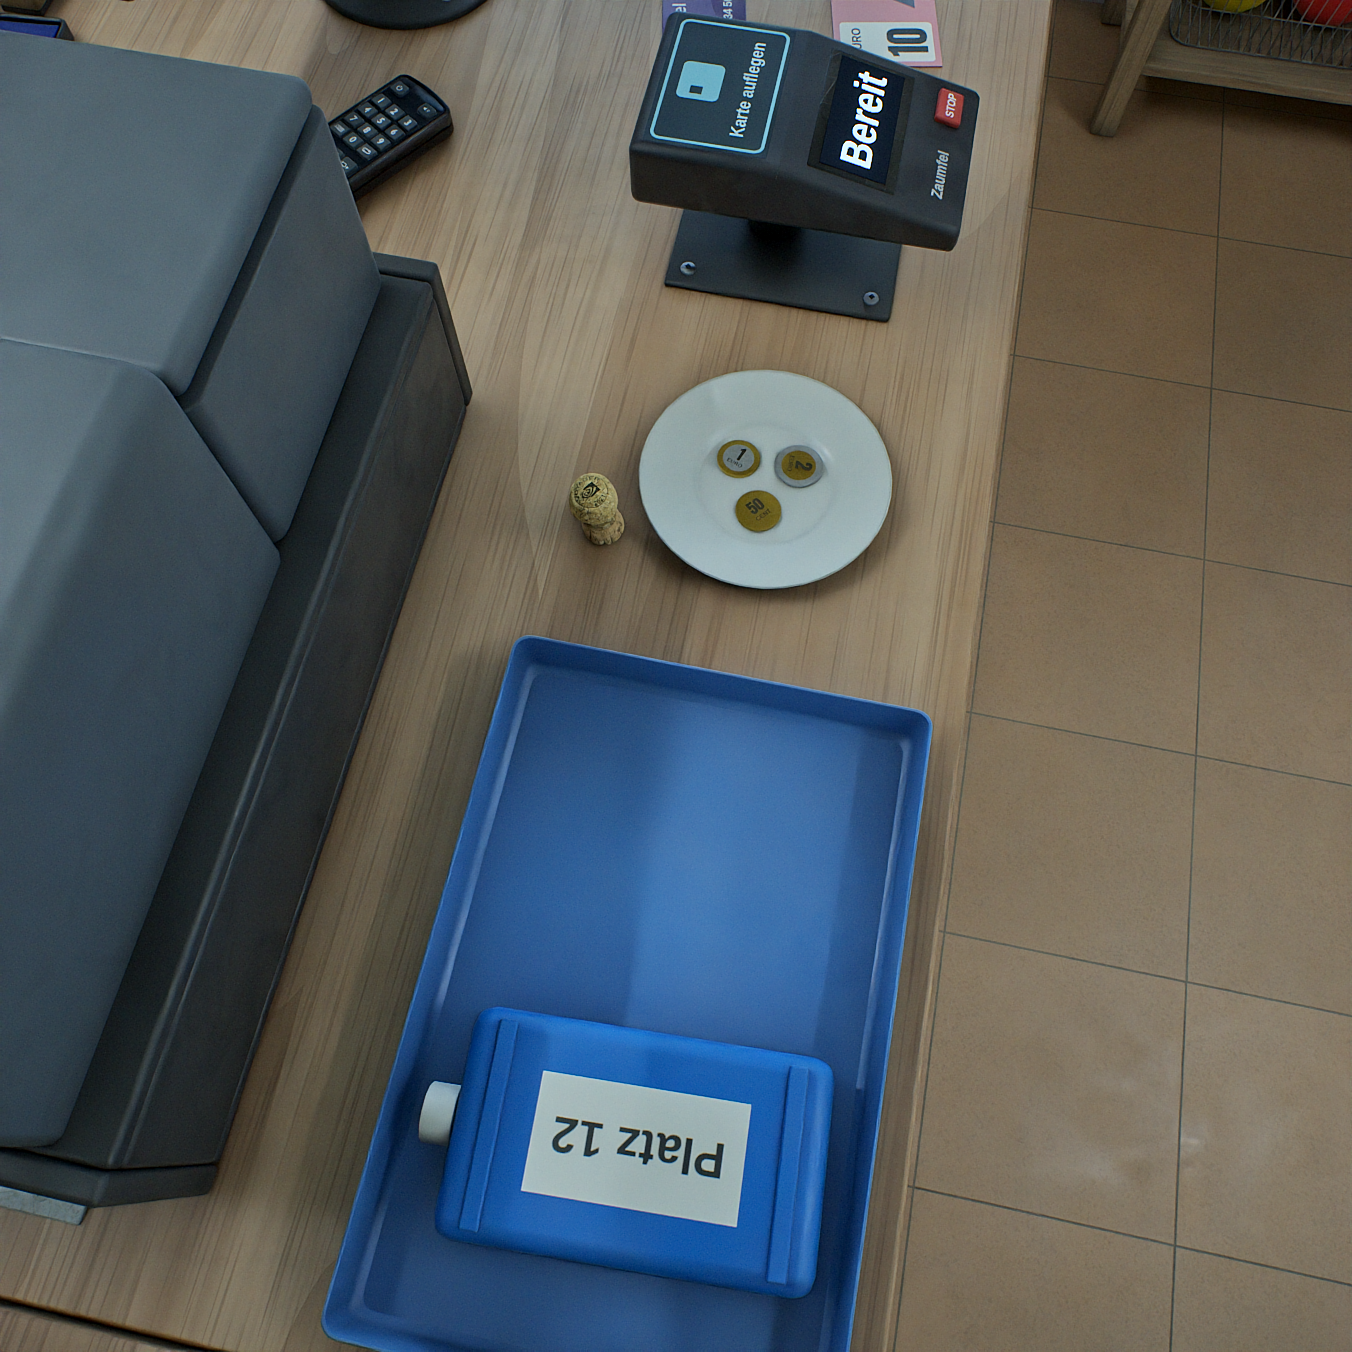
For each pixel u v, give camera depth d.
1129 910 1.440
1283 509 1.655
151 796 0.404
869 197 0.579
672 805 0.537
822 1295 0.462
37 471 0.341
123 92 0.417
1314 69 1.786
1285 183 1.883
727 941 0.514
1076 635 1.581
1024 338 1.767
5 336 0.376
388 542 0.534
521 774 0.543
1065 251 1.830
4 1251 0.470
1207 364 1.749
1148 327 1.775
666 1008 0.503
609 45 0.725
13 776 0.326
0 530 0.333
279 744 0.455
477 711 0.558
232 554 0.429
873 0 0.738
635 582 0.584
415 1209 0.473
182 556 0.394
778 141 0.578
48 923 0.357
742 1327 0.457
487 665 0.567
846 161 0.581
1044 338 1.767
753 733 0.551
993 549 1.630
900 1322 1.271
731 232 0.664
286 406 0.449
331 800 0.525
